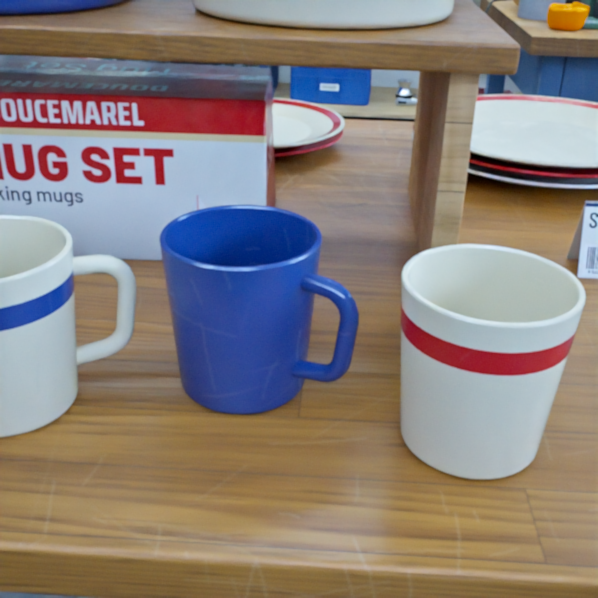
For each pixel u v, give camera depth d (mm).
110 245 555
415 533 329
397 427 394
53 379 377
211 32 450
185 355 392
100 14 498
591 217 548
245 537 324
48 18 477
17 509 335
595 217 548
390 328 484
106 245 555
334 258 574
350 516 337
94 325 476
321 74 3779
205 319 369
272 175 633
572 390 428
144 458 367
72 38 453
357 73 3758
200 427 389
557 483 360
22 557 319
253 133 515
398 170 761
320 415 401
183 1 566
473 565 314
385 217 649
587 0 1857
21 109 510
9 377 359
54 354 372
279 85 4185
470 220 649
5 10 474
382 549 320
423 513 340
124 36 451
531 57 1842
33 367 364
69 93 506
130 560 316
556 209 678
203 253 422
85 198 539
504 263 381
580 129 823
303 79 3799
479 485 357
